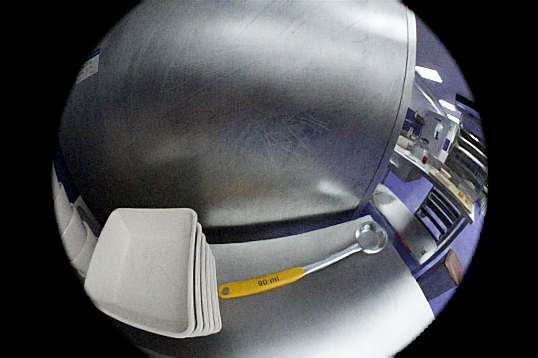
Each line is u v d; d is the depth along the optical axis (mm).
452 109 1929
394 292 154
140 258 102
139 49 73
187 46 94
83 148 95
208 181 192
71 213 57
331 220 332
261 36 107
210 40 97
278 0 79
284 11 90
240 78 130
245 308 155
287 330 129
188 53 99
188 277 78
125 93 95
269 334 123
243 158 186
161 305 71
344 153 221
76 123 70
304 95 156
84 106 69
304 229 321
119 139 120
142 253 107
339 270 214
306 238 275
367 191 314
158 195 182
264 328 131
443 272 395
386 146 247
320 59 132
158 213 123
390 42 114
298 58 128
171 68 102
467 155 2643
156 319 54
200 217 226
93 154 109
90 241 79
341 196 285
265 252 243
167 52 90
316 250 252
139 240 119
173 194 188
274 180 218
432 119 2500
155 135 137
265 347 104
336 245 261
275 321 141
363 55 131
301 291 184
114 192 154
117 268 77
